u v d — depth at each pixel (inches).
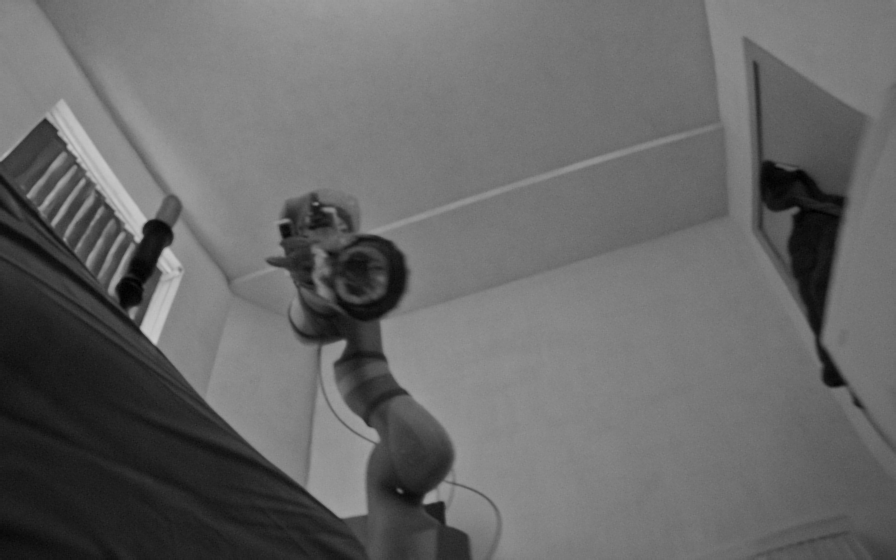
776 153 64.91
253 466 17.87
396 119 85.40
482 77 80.64
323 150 88.83
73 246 70.69
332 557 20.57
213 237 100.02
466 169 91.58
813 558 48.81
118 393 12.86
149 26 72.30
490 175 92.35
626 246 100.42
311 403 103.59
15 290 9.78
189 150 87.68
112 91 79.01
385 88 81.83
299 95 82.18
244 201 94.98
